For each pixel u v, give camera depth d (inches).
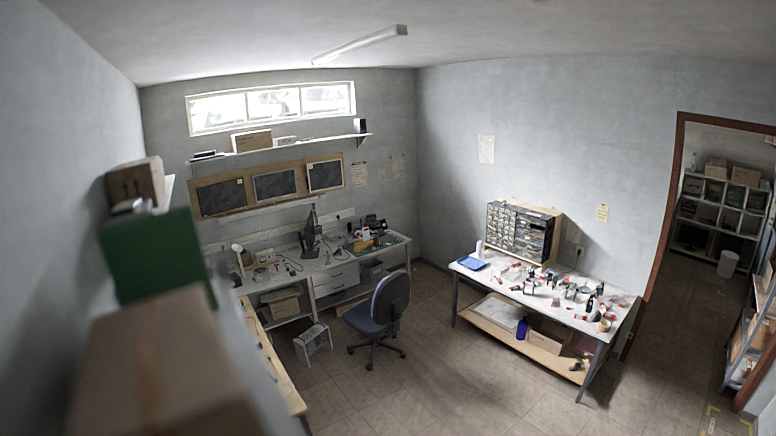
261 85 112.63
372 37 68.16
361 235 141.12
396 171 160.06
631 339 87.26
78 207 27.36
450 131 142.74
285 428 19.04
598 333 71.62
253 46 66.59
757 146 108.42
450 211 154.77
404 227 171.62
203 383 13.90
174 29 40.40
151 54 50.60
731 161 124.92
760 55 36.11
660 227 76.04
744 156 116.86
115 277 25.04
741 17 24.48
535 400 84.45
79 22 24.13
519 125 112.61
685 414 60.70
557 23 53.51
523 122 110.84
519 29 62.47
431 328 126.02
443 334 121.83
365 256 125.17
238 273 112.88
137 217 35.60
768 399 44.14
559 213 104.38
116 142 50.83
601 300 85.08
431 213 166.88
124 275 25.70
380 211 159.99
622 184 84.78
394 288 97.04
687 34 40.11
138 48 43.80
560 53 88.45
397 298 100.22
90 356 13.87
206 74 92.89
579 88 89.27
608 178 88.49
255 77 110.39
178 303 21.17
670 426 59.26
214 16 39.86
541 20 52.92
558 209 106.77
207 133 104.95
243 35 55.02
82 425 9.10
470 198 142.12
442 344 116.20
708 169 131.69
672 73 62.83
